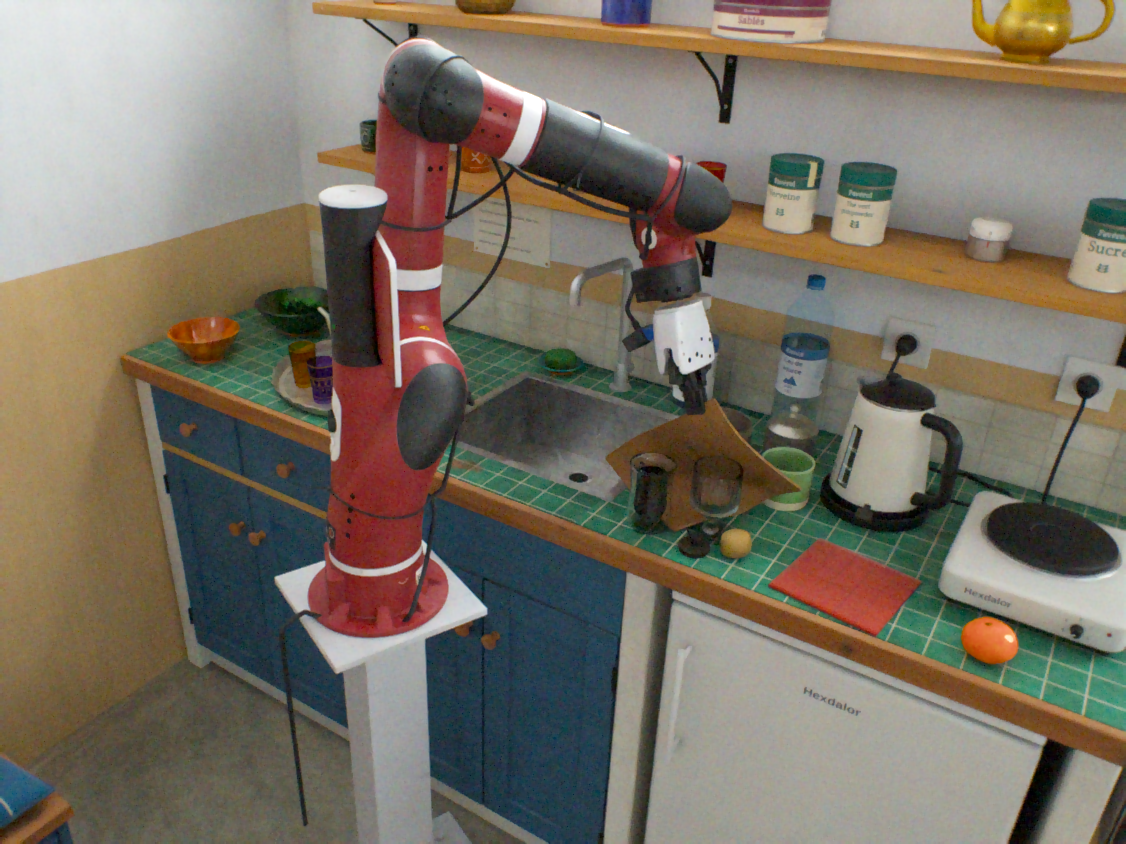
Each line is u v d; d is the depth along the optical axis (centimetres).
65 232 191.4
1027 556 137.0
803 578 142.5
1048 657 129.4
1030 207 153.6
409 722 150.4
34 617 209.9
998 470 171.6
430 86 110.2
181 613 242.5
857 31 157.6
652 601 153.5
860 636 131.9
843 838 148.2
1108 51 140.1
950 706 129.3
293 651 220.8
